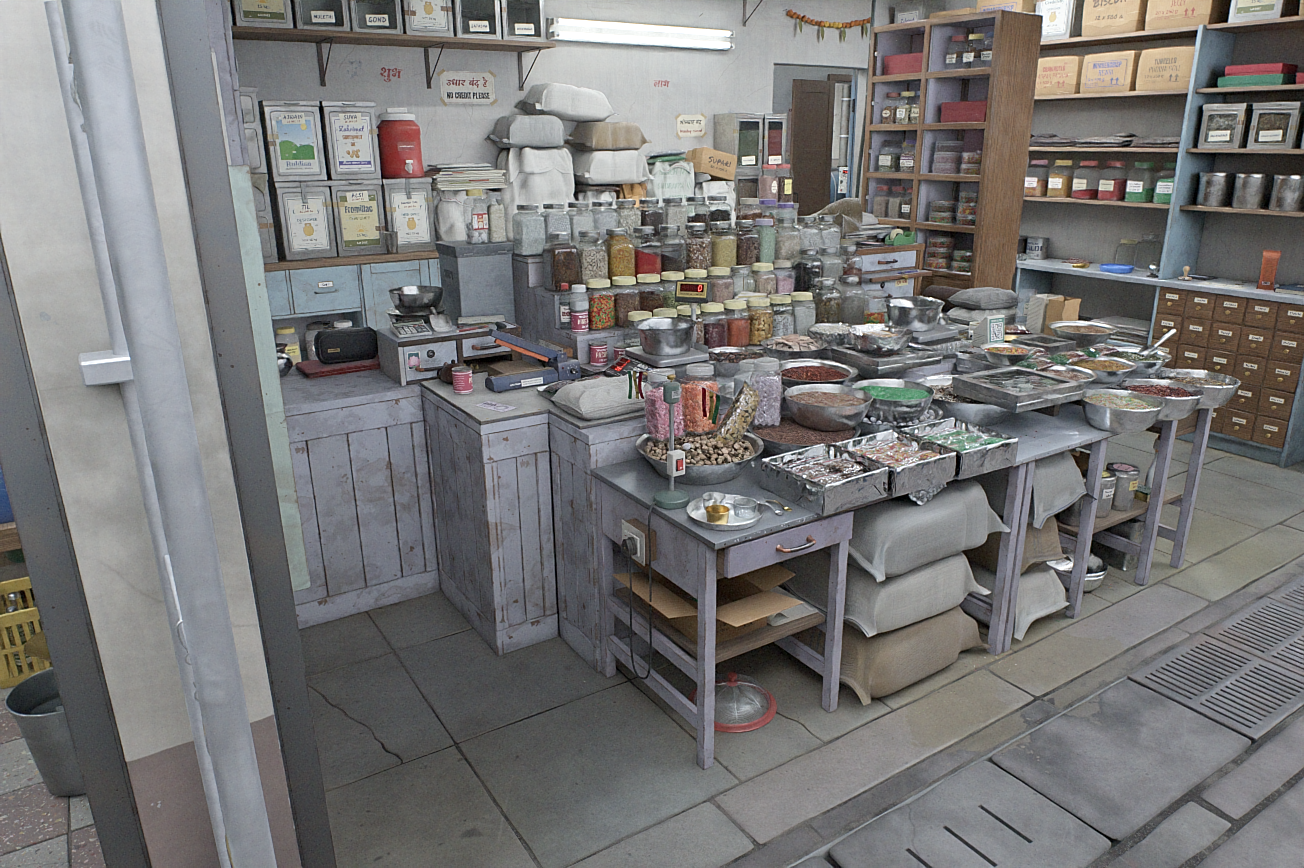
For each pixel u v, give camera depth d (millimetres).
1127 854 2044
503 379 2912
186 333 1140
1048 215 5644
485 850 2073
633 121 5269
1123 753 2383
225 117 2547
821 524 2265
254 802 583
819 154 7754
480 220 3337
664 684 2456
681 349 2917
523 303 3490
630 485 2423
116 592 1175
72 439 1101
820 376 2895
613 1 5004
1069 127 5420
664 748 2421
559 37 4845
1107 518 3127
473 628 3036
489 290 3414
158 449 497
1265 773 2301
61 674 1195
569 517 2748
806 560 2730
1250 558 3487
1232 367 4548
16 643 2680
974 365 3234
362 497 3027
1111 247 5335
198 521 517
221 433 1195
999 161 4113
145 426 497
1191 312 4671
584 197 4932
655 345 2897
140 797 1262
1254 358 4451
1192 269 4923
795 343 3215
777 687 2689
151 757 1256
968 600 2899
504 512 2740
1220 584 3285
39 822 2156
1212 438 4728
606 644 2704
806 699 2630
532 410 2714
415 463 3095
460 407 2750
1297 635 2939
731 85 5575
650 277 3305
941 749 2412
